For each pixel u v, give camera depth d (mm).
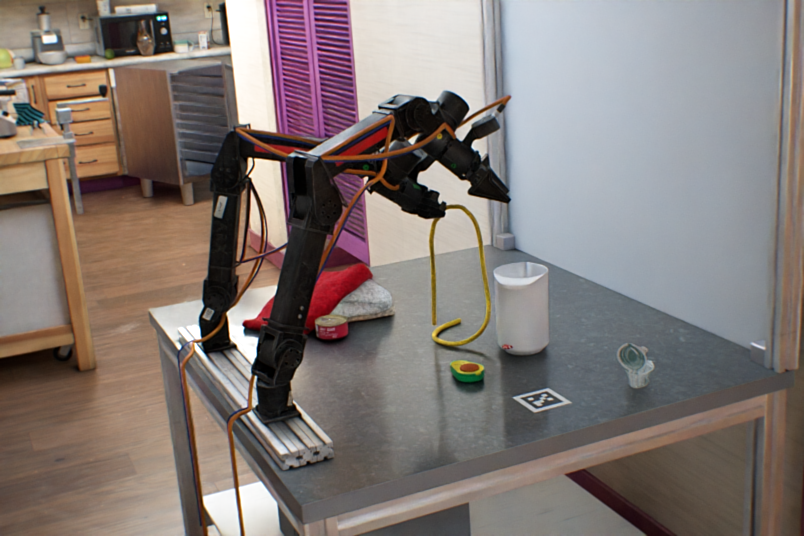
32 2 7770
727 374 2012
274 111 5217
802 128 1877
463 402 1968
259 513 2682
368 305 2421
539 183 2740
